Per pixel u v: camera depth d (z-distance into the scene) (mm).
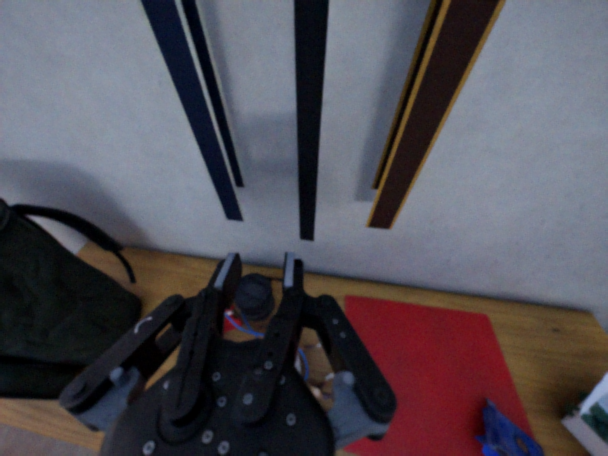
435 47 167
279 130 337
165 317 119
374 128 310
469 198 371
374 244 511
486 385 472
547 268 472
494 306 580
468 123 285
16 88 359
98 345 480
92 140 416
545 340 526
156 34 192
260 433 77
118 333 520
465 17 152
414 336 537
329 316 115
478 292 592
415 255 516
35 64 323
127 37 277
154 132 378
